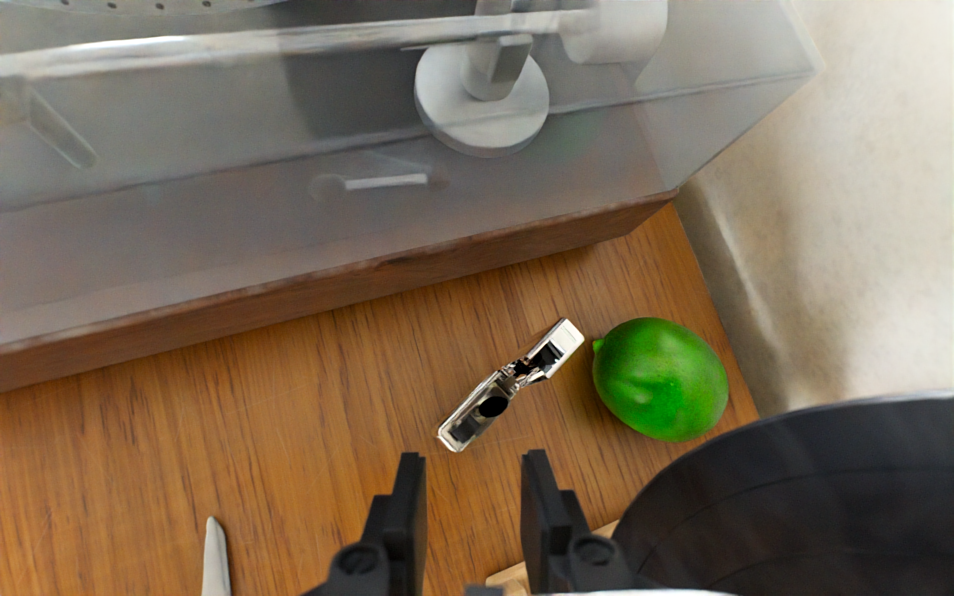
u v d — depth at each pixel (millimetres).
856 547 103
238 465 210
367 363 233
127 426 204
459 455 231
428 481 225
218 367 218
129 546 193
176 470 204
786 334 273
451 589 215
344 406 226
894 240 207
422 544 132
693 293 284
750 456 122
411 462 139
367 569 101
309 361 228
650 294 277
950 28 170
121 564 191
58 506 191
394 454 225
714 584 137
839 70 211
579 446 245
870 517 100
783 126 244
